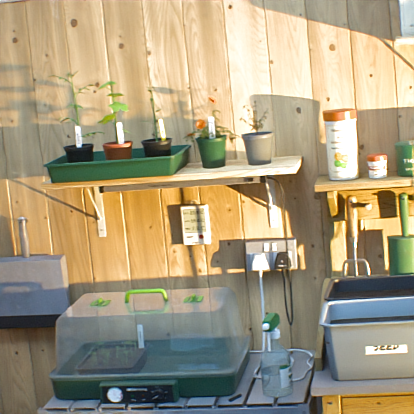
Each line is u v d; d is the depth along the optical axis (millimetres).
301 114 3302
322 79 3271
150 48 3344
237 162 3302
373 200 3243
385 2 3196
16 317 3527
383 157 3149
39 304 3499
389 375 2771
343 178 3179
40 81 3423
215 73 3324
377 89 3248
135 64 3362
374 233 3331
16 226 3528
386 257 3338
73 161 3279
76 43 3380
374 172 3158
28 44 3409
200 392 3081
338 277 3309
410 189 3218
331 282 3174
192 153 3382
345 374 2788
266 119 3323
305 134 3311
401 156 3145
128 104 3389
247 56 3297
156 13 3320
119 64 3370
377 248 3338
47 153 3463
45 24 3386
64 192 3478
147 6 3321
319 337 2977
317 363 2890
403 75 3228
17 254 3549
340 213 3268
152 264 3472
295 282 3402
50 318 3507
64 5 3364
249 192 3374
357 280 3196
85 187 3462
